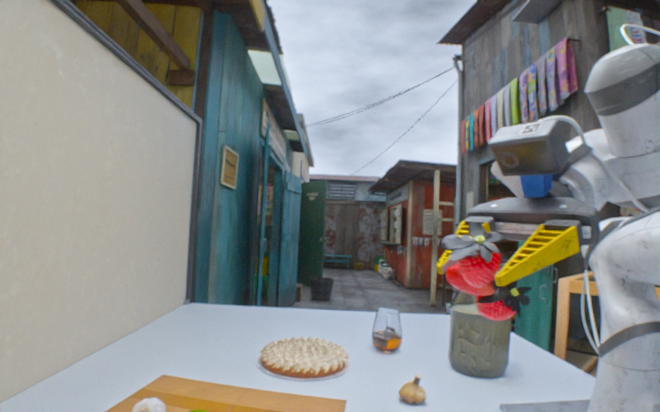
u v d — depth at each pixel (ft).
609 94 1.145
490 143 1.235
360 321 4.520
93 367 2.582
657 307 1.697
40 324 2.252
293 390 2.500
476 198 13.969
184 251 4.927
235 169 8.614
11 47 1.869
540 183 1.182
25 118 2.060
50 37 2.194
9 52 1.860
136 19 4.845
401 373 2.887
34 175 2.179
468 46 15.431
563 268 8.396
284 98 12.786
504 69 11.911
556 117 1.286
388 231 34.977
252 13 6.752
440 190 26.137
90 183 2.802
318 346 3.216
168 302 4.444
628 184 1.233
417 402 2.316
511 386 2.624
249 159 10.224
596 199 1.189
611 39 7.458
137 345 3.175
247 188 10.135
